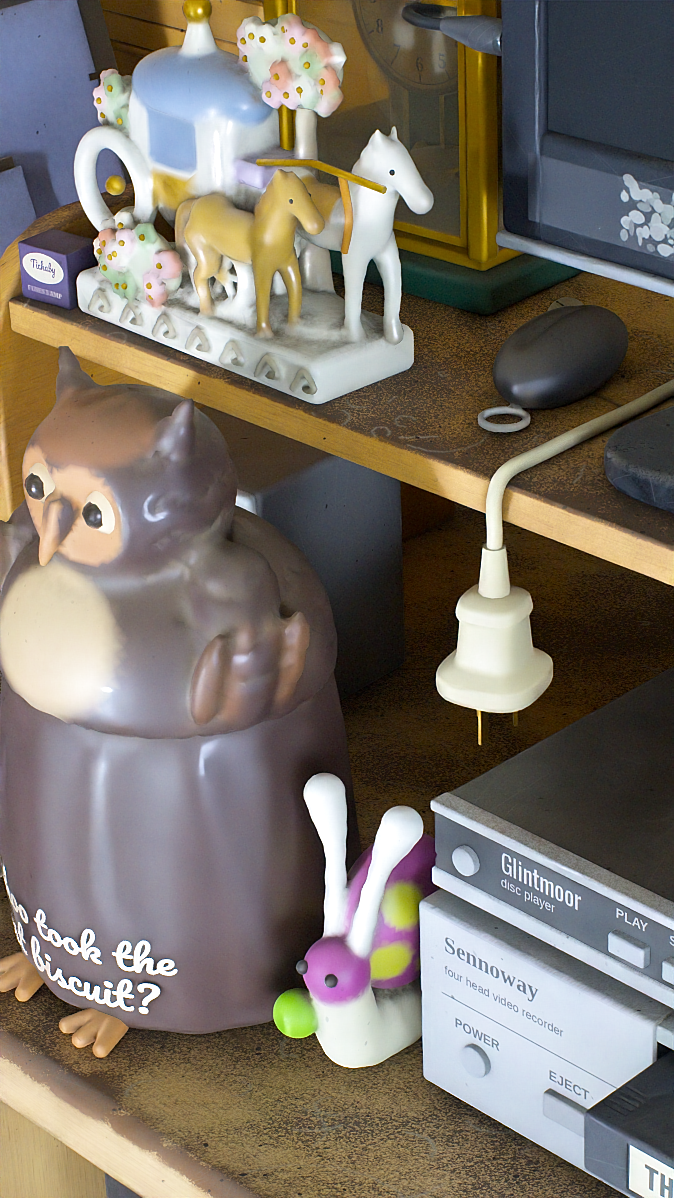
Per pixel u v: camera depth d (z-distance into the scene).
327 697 1.044
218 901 1.028
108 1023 1.062
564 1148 0.980
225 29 1.567
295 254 1.087
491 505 1.006
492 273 1.161
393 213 1.065
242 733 1.009
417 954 1.026
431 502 1.457
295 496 1.224
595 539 0.983
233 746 1.009
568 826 0.959
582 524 0.986
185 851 1.019
